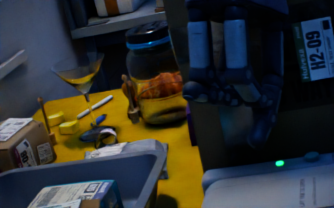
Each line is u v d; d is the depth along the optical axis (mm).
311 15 780
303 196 712
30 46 1807
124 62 2594
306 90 811
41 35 1887
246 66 539
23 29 1780
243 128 845
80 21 2045
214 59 822
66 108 1699
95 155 1237
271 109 577
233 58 538
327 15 777
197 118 859
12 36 1712
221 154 865
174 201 1064
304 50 792
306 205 693
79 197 999
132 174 1087
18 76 1712
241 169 814
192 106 855
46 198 1024
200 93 555
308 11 779
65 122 1516
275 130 837
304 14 781
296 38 789
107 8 2099
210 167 877
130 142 1255
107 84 2114
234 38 534
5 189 1132
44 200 1018
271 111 576
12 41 1708
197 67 562
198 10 553
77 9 2033
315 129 827
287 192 730
